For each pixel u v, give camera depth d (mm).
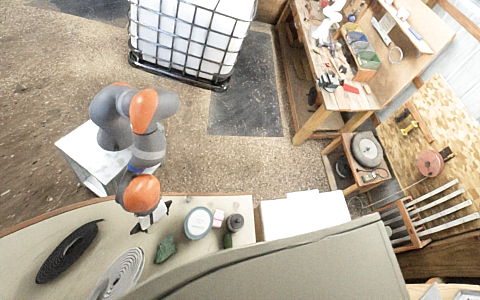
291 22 3713
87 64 1807
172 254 732
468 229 1203
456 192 1329
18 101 1354
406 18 2221
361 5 2875
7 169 1146
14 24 1716
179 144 1751
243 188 1700
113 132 896
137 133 673
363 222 346
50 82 1513
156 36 1939
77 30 2002
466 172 1360
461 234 1226
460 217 1266
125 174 664
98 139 924
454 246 1159
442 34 1812
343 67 2426
